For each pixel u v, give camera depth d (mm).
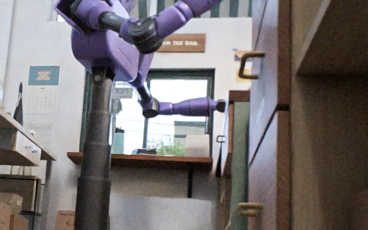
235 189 2114
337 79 716
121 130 3875
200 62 4094
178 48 4142
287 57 759
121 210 3968
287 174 723
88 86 4350
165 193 3926
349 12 555
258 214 925
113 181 4033
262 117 922
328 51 651
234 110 2187
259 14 1044
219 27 4124
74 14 2589
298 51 736
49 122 4257
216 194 3843
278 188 721
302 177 698
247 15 4820
